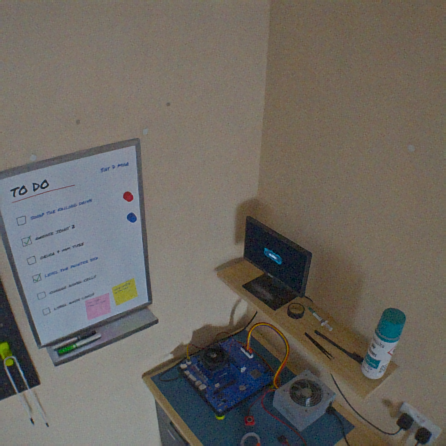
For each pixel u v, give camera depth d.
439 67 0.744
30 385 1.115
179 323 1.427
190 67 1.014
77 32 0.802
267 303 1.237
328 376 1.335
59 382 1.199
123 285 1.177
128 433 1.546
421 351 0.983
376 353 0.946
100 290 1.134
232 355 1.455
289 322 1.179
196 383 1.321
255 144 1.273
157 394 1.344
